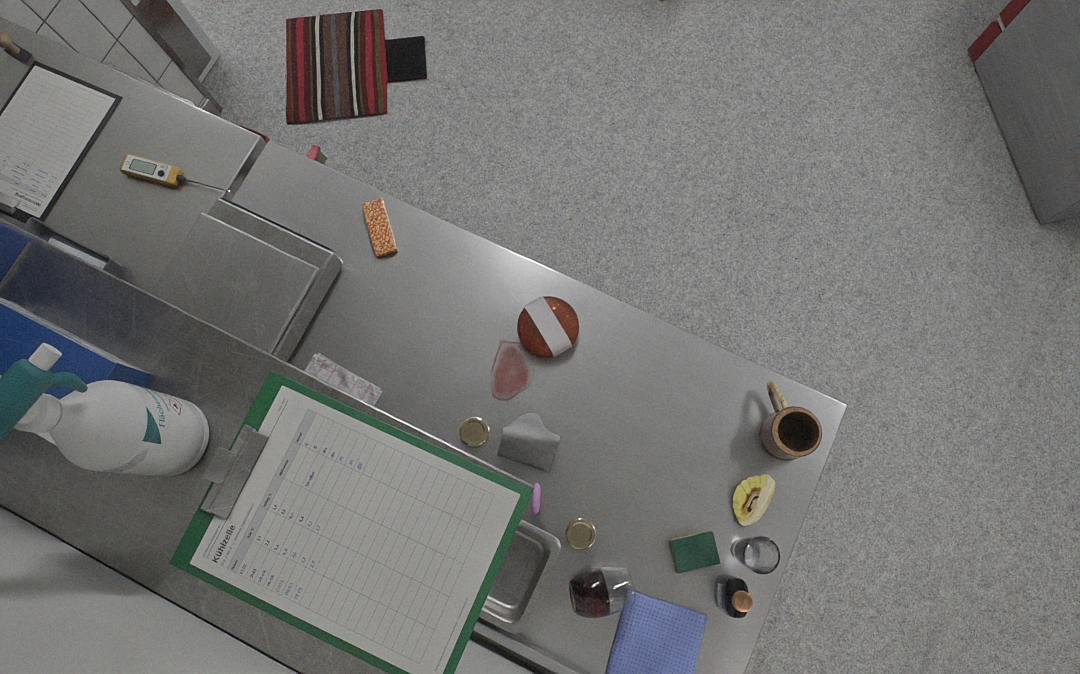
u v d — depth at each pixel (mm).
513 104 2525
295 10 2627
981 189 2433
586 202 2434
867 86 2531
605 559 1318
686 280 2365
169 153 1523
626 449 1365
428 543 775
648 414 1381
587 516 1336
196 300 1340
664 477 1352
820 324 2325
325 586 765
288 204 1492
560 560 1318
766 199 2431
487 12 2616
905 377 2281
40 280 856
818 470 1352
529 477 1354
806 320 2329
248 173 1511
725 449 1364
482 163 2472
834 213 2417
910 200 2426
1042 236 2391
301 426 807
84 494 795
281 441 803
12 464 803
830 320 2328
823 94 2525
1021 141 2388
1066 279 2354
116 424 656
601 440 1370
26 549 719
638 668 1268
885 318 2328
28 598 623
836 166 2458
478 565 769
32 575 670
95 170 1515
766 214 2418
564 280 1447
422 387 1397
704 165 2463
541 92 2535
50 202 1495
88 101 1549
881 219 2410
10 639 546
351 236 1473
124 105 1551
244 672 691
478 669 1101
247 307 1336
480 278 1449
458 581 766
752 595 1300
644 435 1371
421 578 767
